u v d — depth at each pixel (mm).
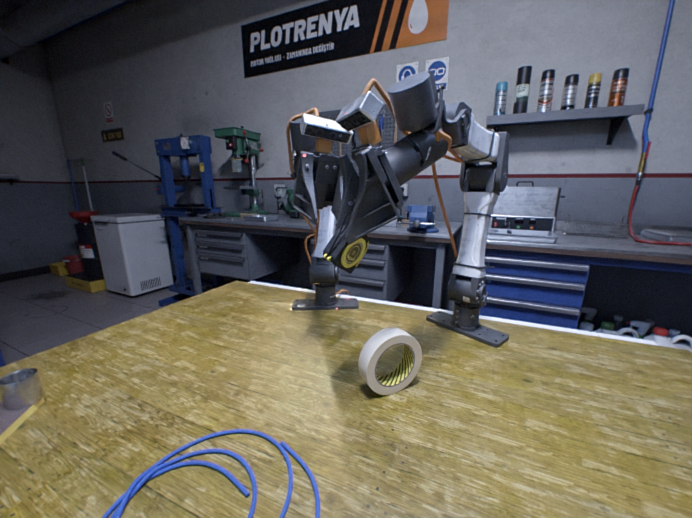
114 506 313
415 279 2278
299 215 2228
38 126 3675
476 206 657
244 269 2083
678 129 1498
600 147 1647
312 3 2130
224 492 335
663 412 461
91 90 3408
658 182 1577
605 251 1222
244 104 2568
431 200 2097
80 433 413
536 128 1751
